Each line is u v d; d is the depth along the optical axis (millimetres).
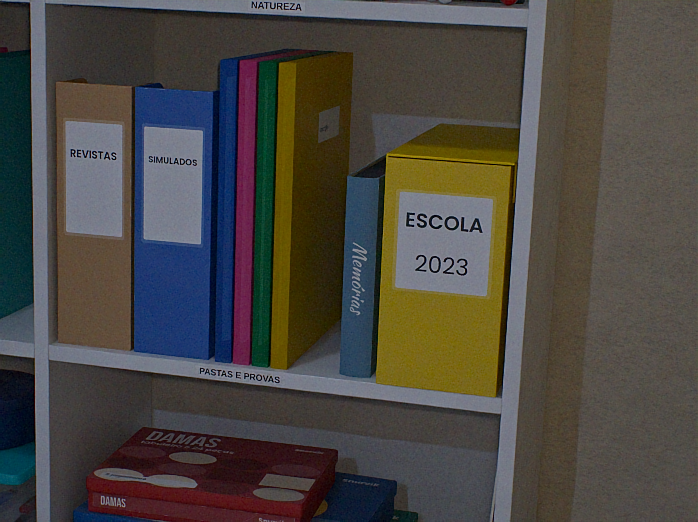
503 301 1383
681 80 1597
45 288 1504
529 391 1489
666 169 1623
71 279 1507
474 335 1386
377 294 1442
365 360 1440
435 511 1770
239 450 1685
